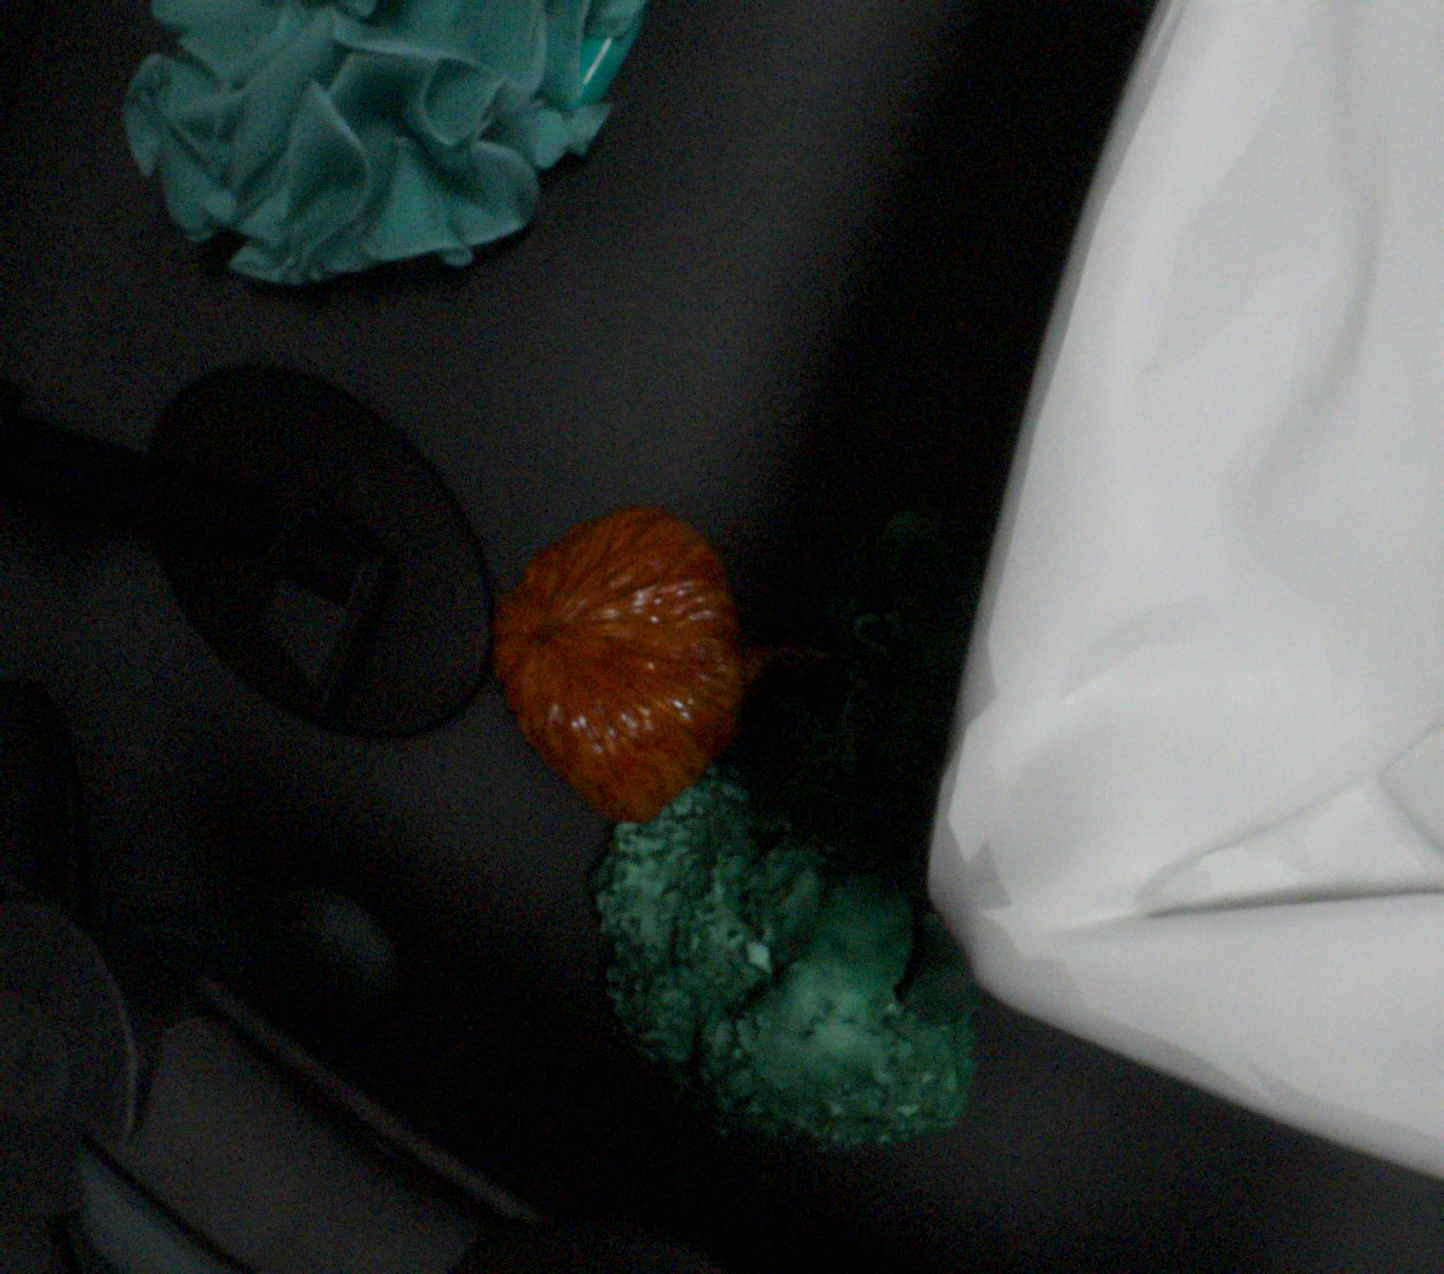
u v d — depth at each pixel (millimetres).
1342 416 147
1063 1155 248
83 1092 71
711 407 280
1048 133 284
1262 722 128
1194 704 125
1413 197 156
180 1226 69
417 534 275
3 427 193
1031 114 285
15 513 296
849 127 288
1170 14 128
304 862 271
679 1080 239
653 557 255
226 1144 74
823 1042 217
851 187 286
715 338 283
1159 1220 244
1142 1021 113
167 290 302
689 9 298
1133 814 117
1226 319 130
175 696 282
